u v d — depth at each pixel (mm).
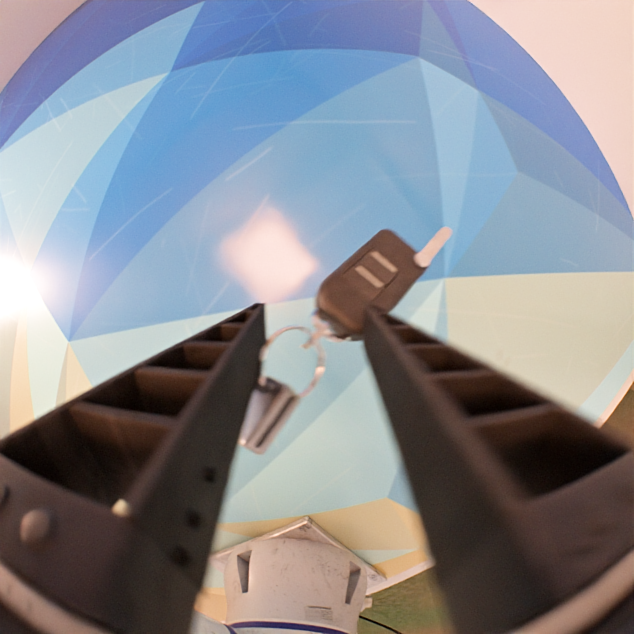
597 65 126
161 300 255
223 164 240
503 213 239
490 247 243
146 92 229
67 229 249
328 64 225
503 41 207
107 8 199
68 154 237
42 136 233
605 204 230
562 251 240
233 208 245
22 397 277
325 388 261
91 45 212
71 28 201
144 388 50
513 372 256
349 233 246
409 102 229
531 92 217
